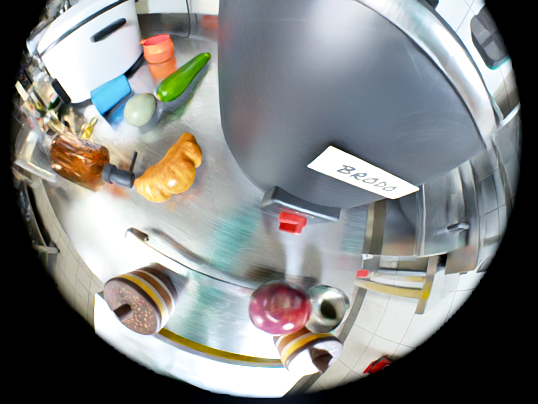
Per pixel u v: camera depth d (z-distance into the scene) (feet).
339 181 0.285
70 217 0.338
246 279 0.520
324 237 0.685
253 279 0.525
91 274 1.048
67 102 0.567
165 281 0.395
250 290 0.454
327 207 0.455
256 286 0.506
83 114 0.699
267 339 0.321
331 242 0.673
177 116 0.892
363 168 0.215
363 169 0.217
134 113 0.663
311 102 0.194
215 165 0.788
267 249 0.617
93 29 0.433
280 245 0.637
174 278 0.441
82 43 0.412
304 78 0.177
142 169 0.675
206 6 1.176
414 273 1.282
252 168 0.506
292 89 0.200
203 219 0.635
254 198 0.741
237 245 0.604
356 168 0.221
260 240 0.636
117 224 0.481
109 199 0.527
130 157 0.685
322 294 0.480
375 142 0.172
